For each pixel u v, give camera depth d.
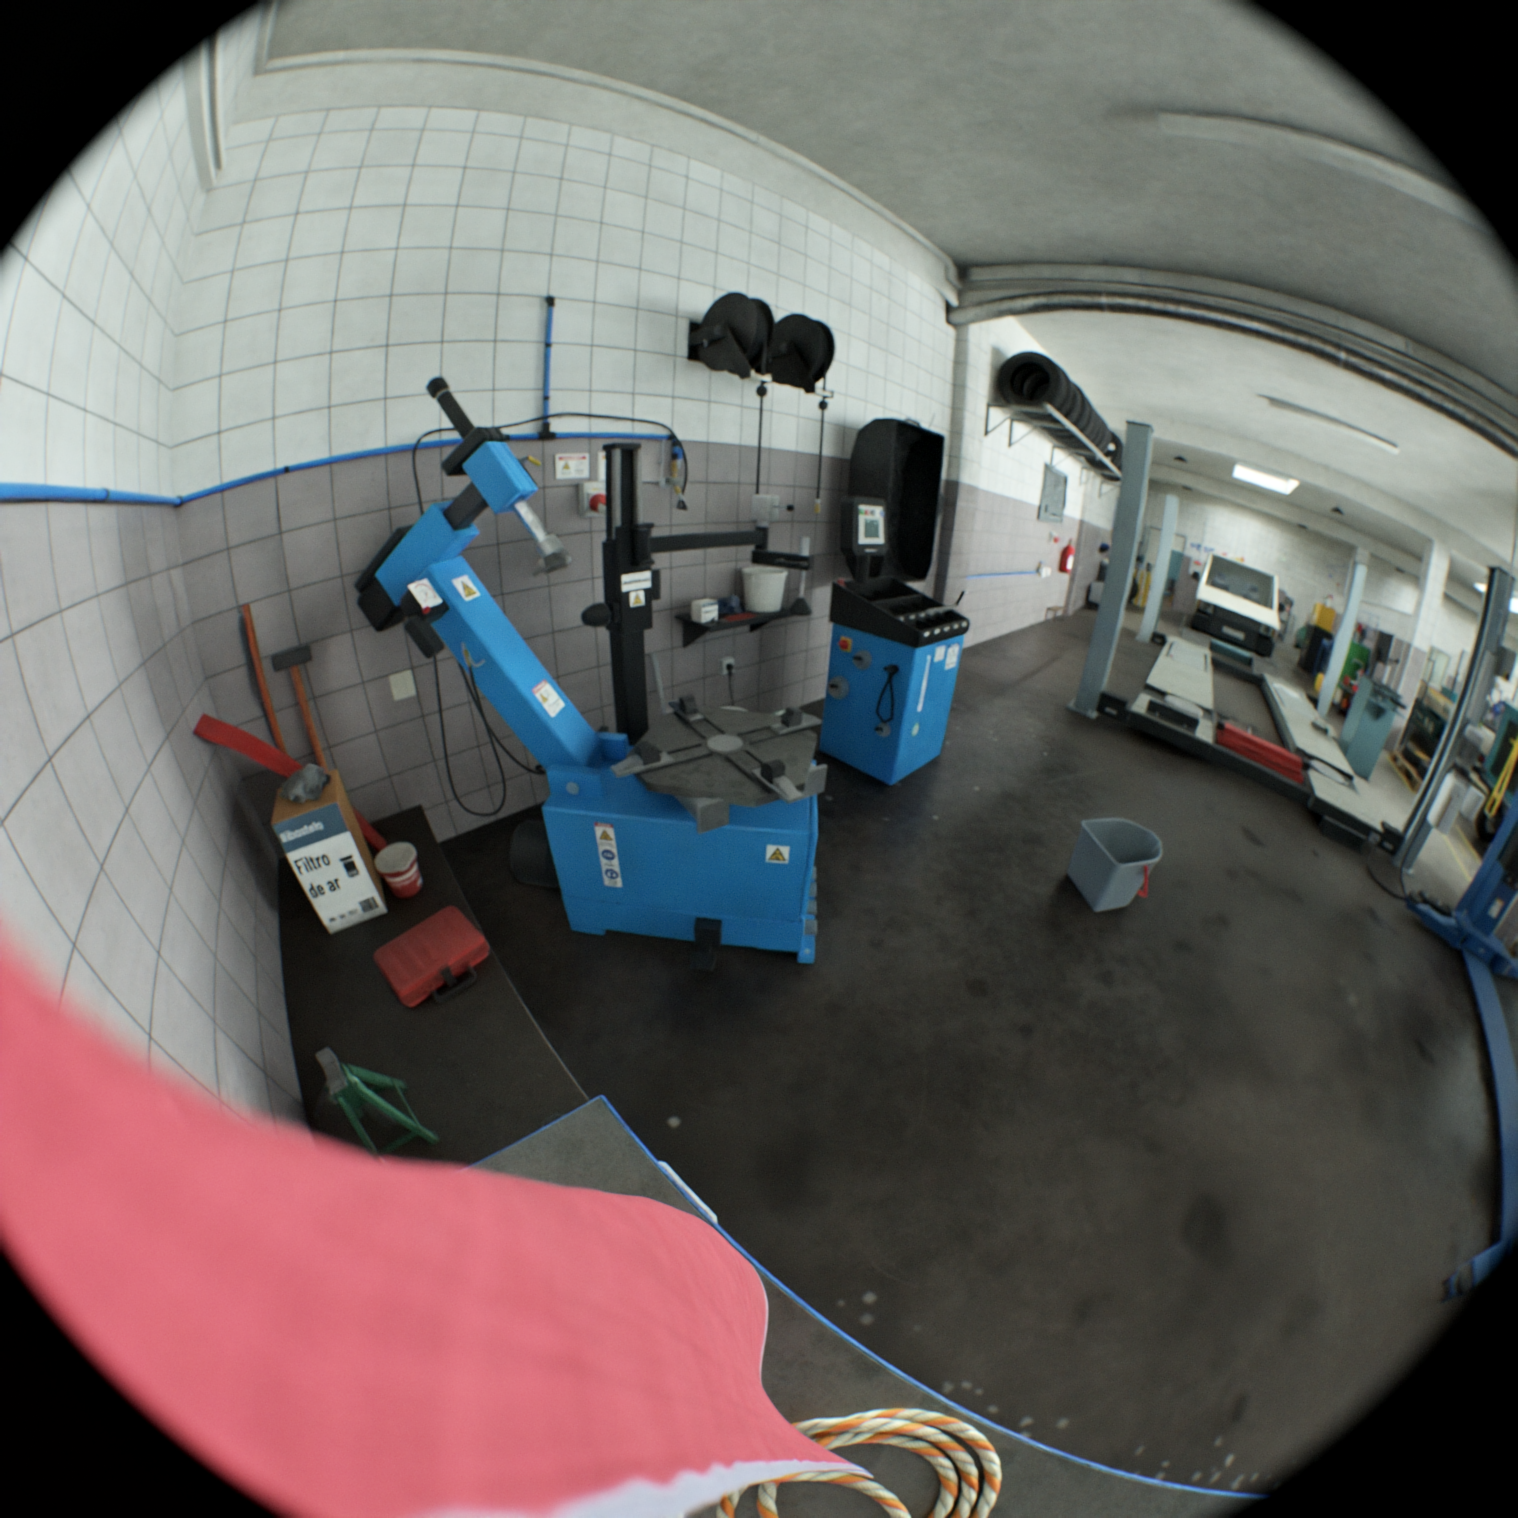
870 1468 0.095
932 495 2.879
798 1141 1.050
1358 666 4.550
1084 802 2.452
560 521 1.836
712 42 0.597
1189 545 10.128
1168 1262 0.560
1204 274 1.423
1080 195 1.255
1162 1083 1.051
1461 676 4.361
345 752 1.555
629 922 1.582
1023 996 1.427
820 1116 1.113
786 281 1.932
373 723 1.606
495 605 1.384
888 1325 0.608
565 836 1.429
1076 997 1.398
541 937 1.595
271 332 0.751
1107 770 2.775
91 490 0.297
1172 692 3.705
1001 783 2.602
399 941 1.159
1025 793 2.520
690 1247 0.093
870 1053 1.283
